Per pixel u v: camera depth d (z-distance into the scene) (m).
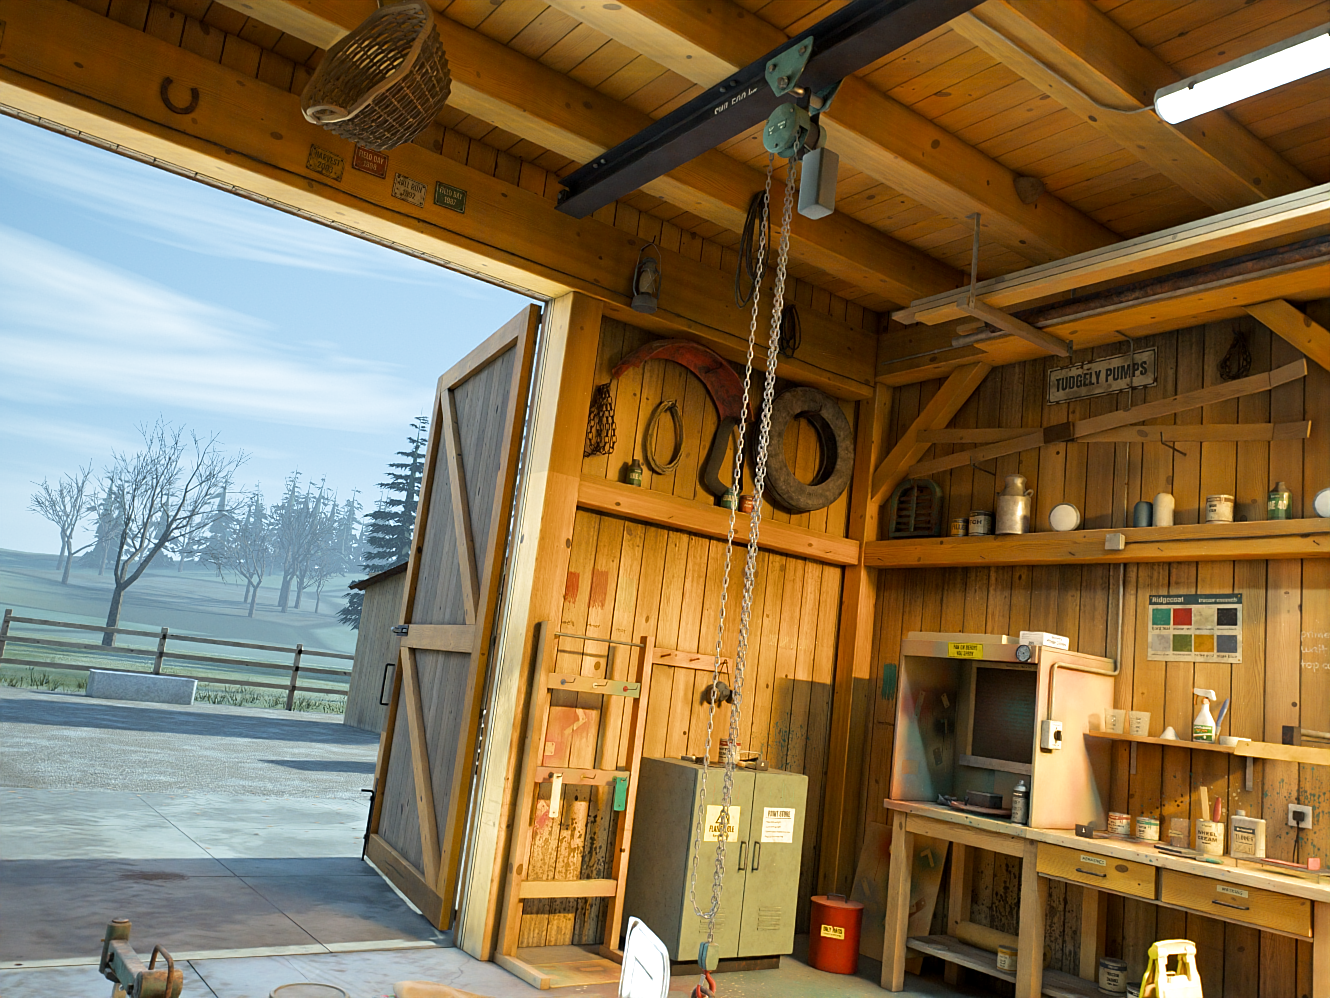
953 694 5.489
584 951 5.024
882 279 5.579
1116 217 5.120
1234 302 4.407
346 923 5.004
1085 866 4.301
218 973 4.055
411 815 5.940
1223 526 4.580
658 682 5.523
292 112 4.394
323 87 3.216
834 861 5.960
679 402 5.735
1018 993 4.445
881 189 5.121
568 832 5.148
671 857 4.890
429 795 5.619
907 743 5.260
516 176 5.235
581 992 4.364
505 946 4.626
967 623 5.724
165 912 4.818
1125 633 4.989
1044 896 4.500
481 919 4.699
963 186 4.574
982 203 4.647
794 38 3.624
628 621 5.438
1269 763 4.375
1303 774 4.266
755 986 4.771
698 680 5.676
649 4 3.624
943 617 5.860
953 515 5.943
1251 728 4.458
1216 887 3.884
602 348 5.463
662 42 3.751
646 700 5.155
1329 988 3.552
